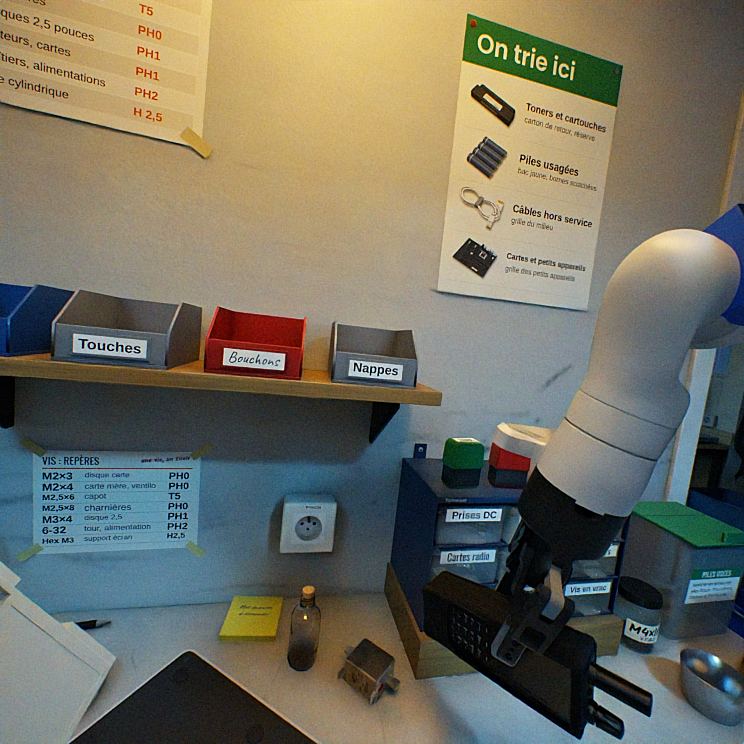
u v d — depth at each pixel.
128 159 0.468
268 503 0.562
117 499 0.510
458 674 0.479
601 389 0.266
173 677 0.409
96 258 0.472
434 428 0.613
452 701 0.442
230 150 0.493
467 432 0.628
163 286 0.494
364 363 0.422
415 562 0.510
